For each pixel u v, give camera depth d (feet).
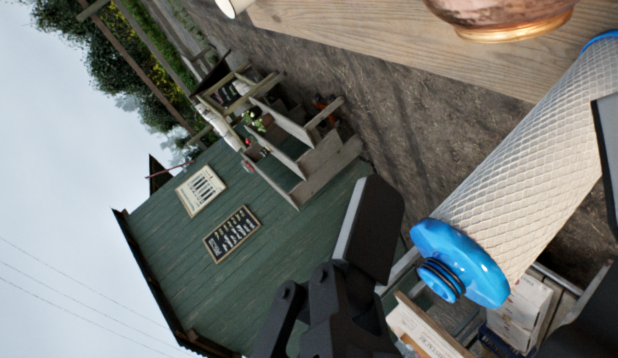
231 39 13.366
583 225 5.110
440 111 6.215
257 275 9.944
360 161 10.729
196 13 14.681
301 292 0.407
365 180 0.429
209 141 46.554
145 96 40.628
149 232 12.900
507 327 7.111
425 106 6.476
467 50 1.306
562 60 1.007
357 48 1.919
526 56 1.109
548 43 1.008
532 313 5.617
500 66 1.230
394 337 17.004
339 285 0.356
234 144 12.148
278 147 12.941
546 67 1.073
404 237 13.666
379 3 1.513
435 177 8.142
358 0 1.612
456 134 6.312
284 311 0.393
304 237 10.320
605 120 0.229
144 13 24.406
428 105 6.378
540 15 0.645
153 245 12.311
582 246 5.448
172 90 39.312
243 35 11.897
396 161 9.245
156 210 13.619
